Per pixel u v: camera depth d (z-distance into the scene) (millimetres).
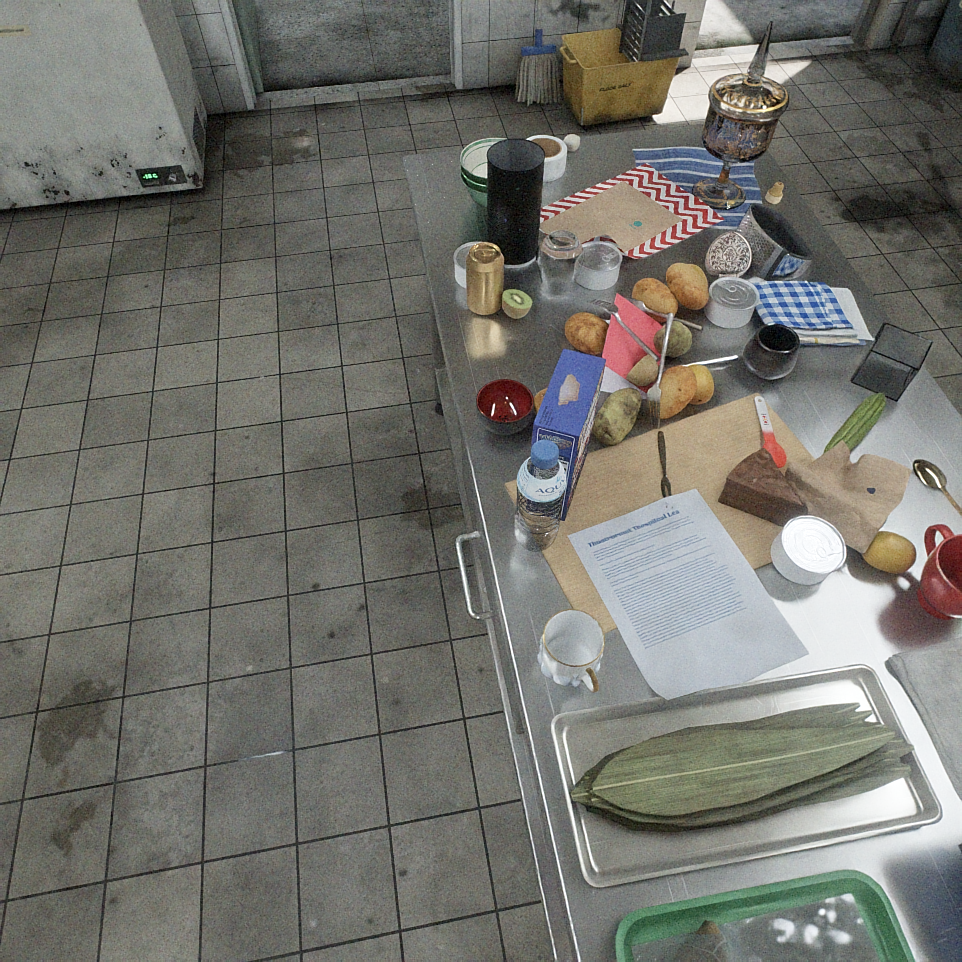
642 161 1581
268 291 2574
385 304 2532
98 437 2204
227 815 1601
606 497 1083
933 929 774
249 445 2184
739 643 956
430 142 3105
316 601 1892
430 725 1710
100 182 2755
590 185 1536
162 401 2285
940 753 875
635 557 1025
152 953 1457
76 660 1805
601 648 872
